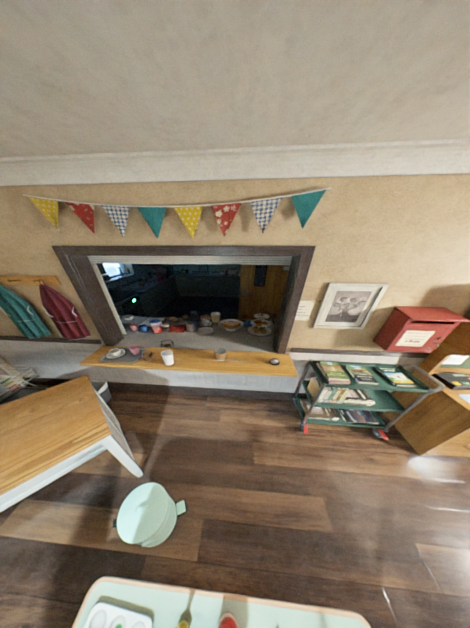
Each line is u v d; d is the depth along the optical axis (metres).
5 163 0.887
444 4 0.305
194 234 1.055
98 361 1.486
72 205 1.009
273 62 0.403
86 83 0.456
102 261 1.436
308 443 1.574
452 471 1.380
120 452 1.066
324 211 0.957
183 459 1.459
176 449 1.530
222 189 0.935
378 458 1.464
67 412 1.038
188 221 1.011
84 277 1.338
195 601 0.561
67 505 1.205
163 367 1.414
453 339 1.291
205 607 0.552
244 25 0.335
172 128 0.636
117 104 0.525
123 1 0.301
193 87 0.468
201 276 5.331
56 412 1.038
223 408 1.907
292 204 0.950
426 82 0.454
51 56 0.390
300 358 1.624
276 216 0.988
